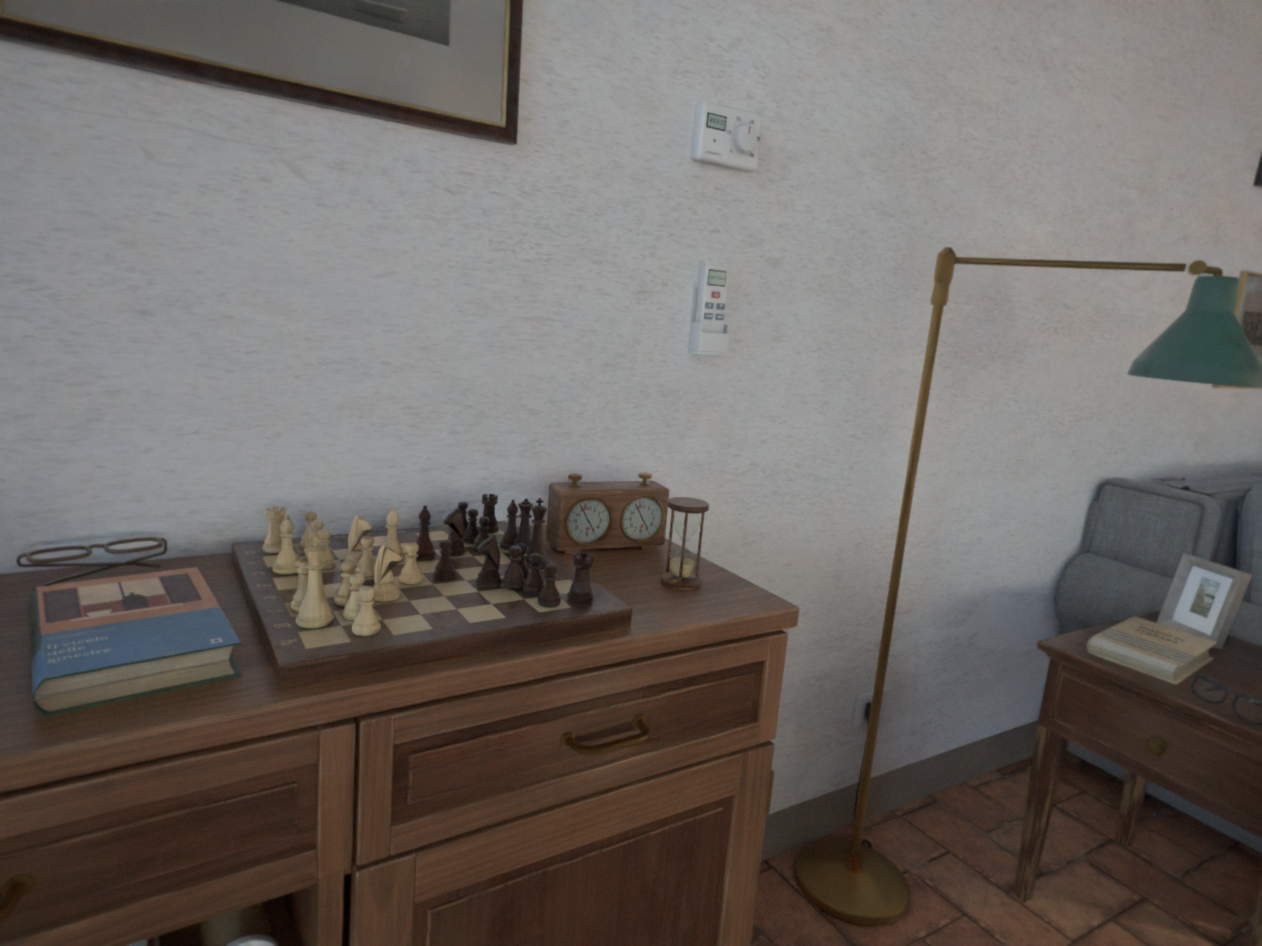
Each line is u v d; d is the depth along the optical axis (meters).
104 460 0.927
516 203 1.118
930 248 1.586
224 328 0.961
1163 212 1.996
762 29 1.271
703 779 0.955
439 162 1.051
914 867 1.743
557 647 0.813
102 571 0.921
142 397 0.933
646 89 1.187
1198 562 1.680
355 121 0.989
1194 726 1.382
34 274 0.860
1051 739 1.593
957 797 2.011
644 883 0.943
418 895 0.778
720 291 1.307
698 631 0.901
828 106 1.374
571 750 0.844
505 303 1.140
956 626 1.918
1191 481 2.156
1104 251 1.902
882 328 1.564
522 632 0.807
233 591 0.892
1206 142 2.026
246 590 0.869
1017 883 1.680
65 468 0.910
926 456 1.721
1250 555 1.923
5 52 0.813
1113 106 1.796
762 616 0.952
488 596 0.875
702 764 0.952
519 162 1.108
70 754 0.595
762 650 0.962
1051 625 2.150
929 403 1.688
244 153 0.935
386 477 1.103
